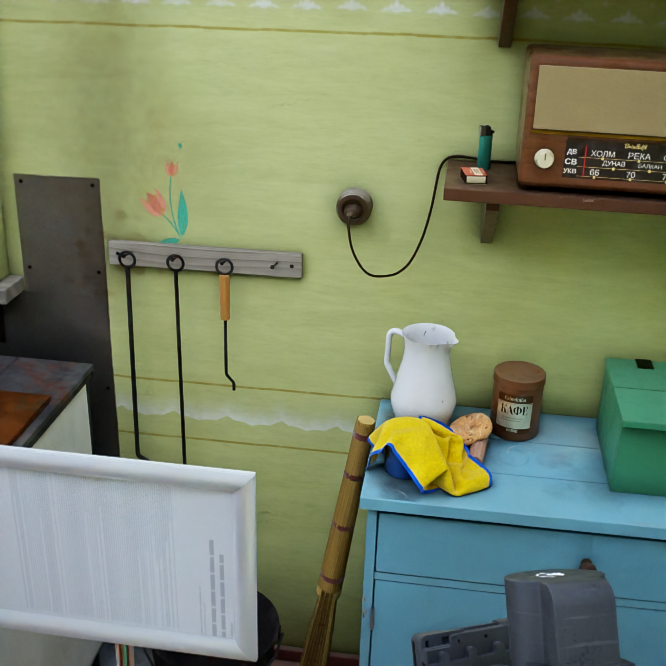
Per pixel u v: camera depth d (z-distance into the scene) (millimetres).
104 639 1067
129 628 1063
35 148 1846
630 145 1477
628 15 1587
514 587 520
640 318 1800
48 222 1905
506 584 529
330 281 1866
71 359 2027
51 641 1837
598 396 1879
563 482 1669
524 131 1499
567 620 488
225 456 2069
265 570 2180
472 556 1644
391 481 1659
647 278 1767
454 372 1905
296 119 1746
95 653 2093
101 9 1717
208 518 987
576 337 1836
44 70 1779
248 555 989
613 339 1826
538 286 1806
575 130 1479
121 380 2031
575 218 1742
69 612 1070
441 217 1780
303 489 2074
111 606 1057
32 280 1964
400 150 1740
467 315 1851
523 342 1857
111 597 1051
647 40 1598
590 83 1447
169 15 1703
